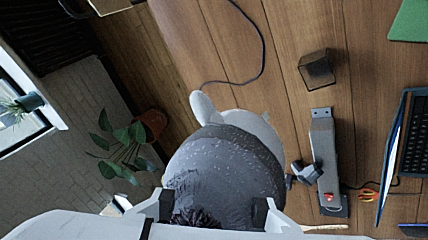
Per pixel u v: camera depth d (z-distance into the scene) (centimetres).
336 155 66.8
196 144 19.5
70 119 176.0
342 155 71.5
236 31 62.8
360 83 55.7
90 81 192.7
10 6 136.6
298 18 53.4
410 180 65.3
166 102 209.3
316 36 54.0
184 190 16.8
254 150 19.3
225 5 59.5
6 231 137.6
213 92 80.3
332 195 72.6
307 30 54.1
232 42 65.5
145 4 154.8
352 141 66.7
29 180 148.2
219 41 67.2
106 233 9.8
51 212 10.6
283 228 12.5
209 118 26.3
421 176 61.1
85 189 181.7
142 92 216.7
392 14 44.4
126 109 224.8
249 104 76.4
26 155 147.9
